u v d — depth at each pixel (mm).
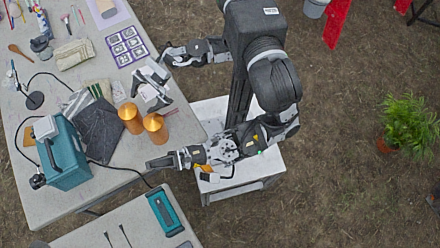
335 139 1823
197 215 1597
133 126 929
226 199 1641
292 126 747
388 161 1767
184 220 885
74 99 1008
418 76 2095
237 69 663
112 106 1000
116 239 847
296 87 548
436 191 1621
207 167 670
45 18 1208
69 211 885
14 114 1015
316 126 1857
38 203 877
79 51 1112
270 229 1574
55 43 1170
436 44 2282
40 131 794
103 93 1018
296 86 547
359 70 2077
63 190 866
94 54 1117
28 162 936
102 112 944
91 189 910
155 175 1685
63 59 1094
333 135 1834
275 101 559
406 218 1601
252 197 1651
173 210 839
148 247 843
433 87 2059
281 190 1672
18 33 1199
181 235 864
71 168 790
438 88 2058
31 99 995
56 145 817
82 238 840
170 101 898
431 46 2265
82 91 971
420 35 2316
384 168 1745
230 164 701
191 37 2134
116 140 964
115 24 1219
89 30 1203
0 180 1611
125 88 1077
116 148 975
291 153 1770
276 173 1229
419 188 1688
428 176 1726
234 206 1624
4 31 1205
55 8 1270
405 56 2182
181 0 2311
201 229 1564
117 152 969
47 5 1281
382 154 1787
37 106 1022
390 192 1674
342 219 1602
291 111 673
